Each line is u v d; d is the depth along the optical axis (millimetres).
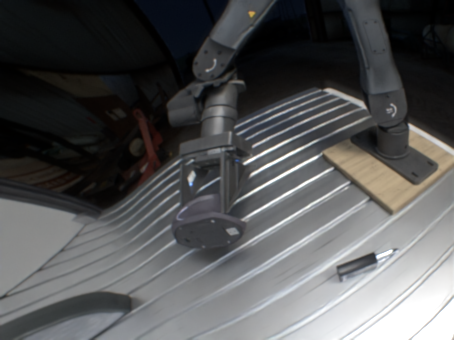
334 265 328
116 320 278
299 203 417
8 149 2194
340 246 348
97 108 2035
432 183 396
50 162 2374
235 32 221
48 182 1910
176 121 305
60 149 3070
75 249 419
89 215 481
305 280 330
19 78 3241
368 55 280
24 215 426
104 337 269
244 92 3373
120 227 453
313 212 399
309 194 429
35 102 3370
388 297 283
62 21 3110
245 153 335
